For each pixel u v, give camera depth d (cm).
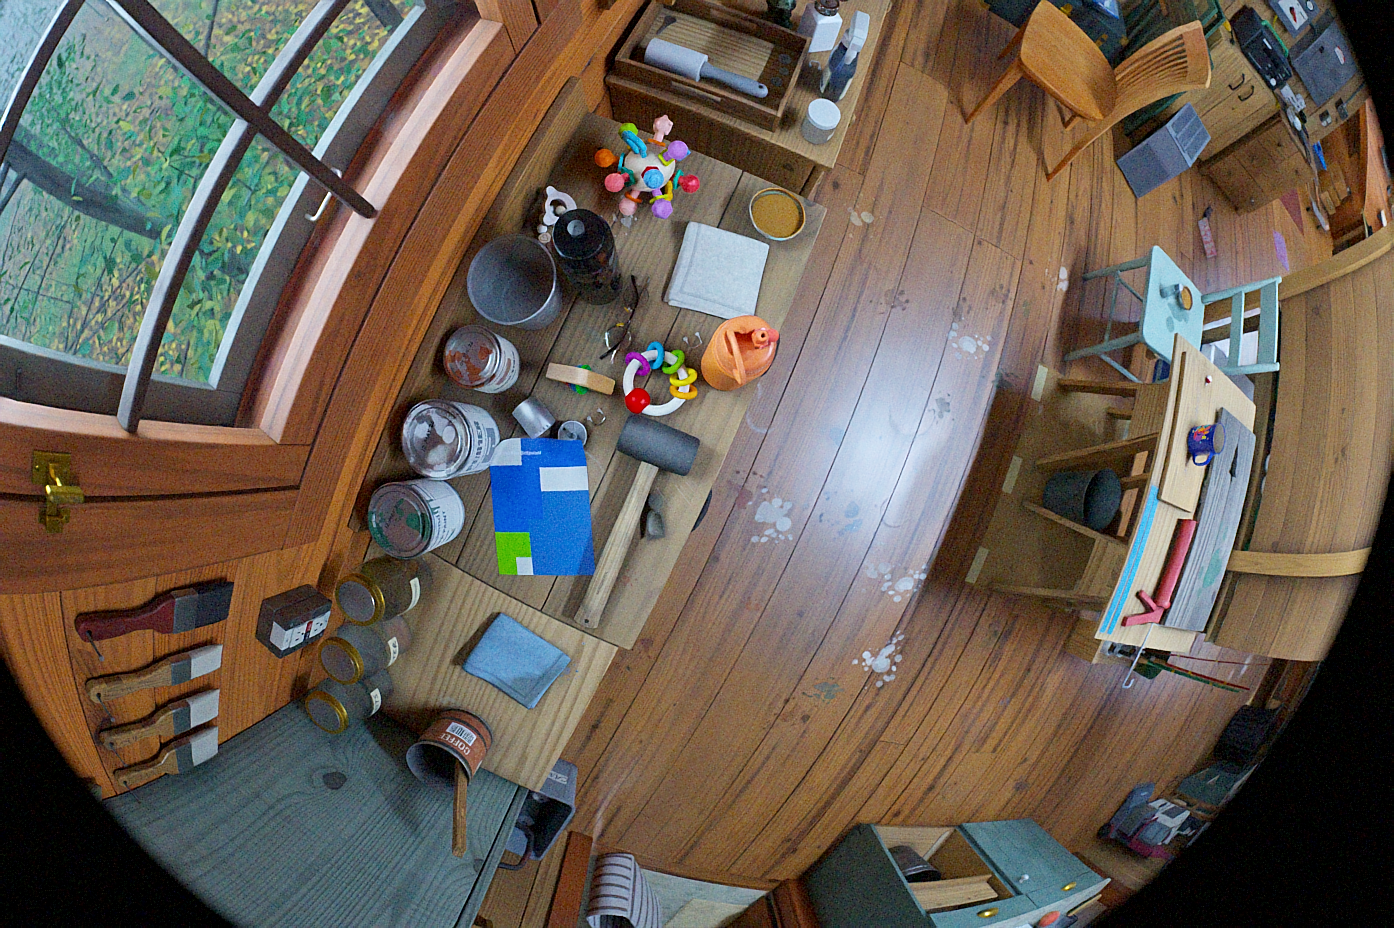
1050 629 149.5
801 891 119.7
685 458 73.5
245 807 29.4
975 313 172.9
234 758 36.9
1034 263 176.6
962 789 135.9
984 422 165.8
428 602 74.5
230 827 23.6
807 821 136.7
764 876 130.0
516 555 76.2
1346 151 135.9
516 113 66.7
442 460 67.3
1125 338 136.7
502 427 80.0
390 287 56.3
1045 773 133.4
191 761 28.0
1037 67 142.2
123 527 23.9
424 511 65.4
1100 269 164.0
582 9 72.3
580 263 62.7
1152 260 130.3
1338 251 171.7
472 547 76.4
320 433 51.8
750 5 96.9
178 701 29.4
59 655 13.0
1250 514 84.2
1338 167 147.8
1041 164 184.8
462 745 60.4
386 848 38.5
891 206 180.1
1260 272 177.8
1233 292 110.9
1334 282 60.6
